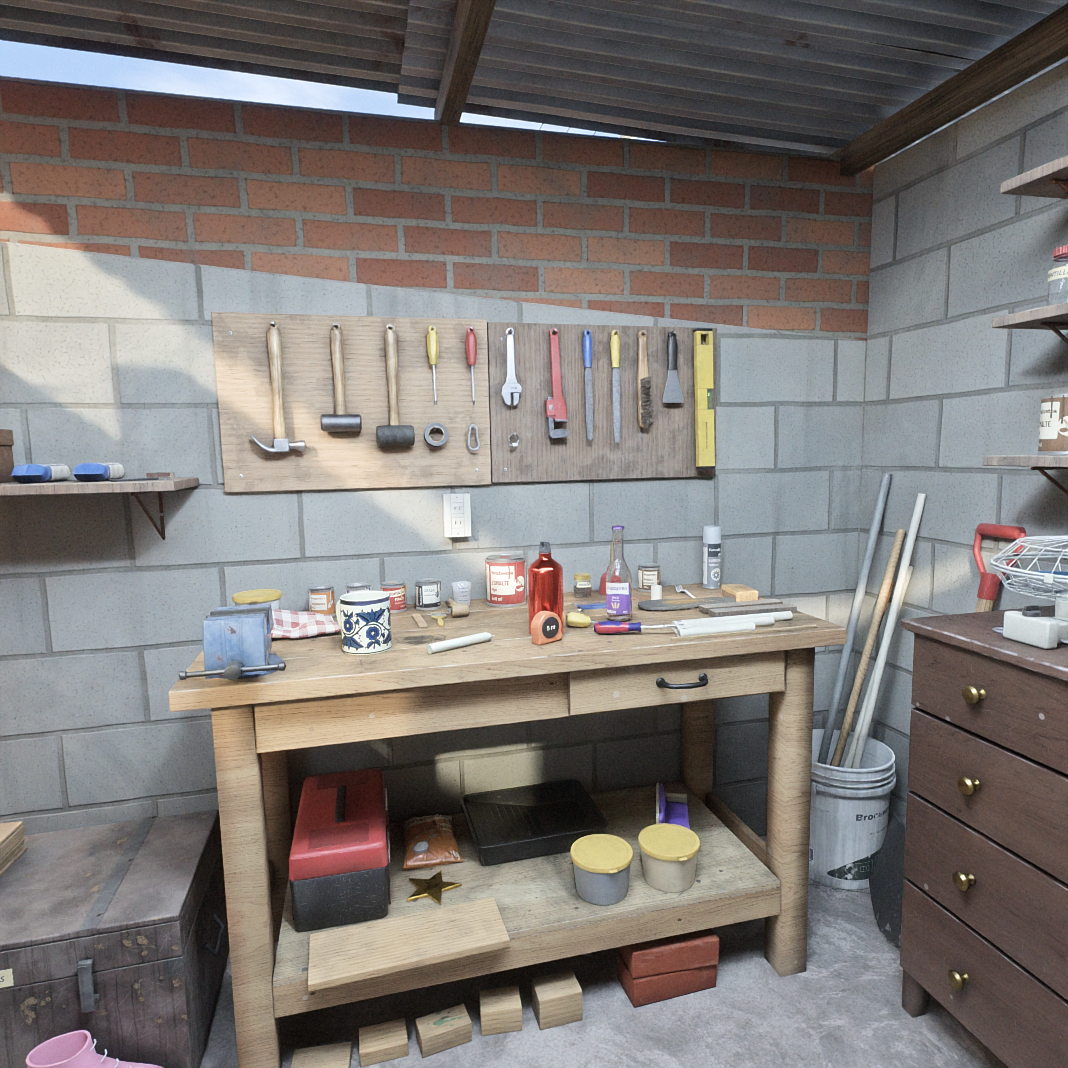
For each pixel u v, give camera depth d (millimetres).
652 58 1699
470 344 1852
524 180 1901
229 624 1232
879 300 2144
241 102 1712
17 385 1655
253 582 1836
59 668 1745
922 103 1819
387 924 1529
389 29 1637
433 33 1604
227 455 1769
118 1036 1363
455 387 1890
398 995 1675
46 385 1669
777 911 1690
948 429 1920
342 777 1860
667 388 2012
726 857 1781
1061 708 1187
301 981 1416
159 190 1690
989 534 1781
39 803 1769
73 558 1725
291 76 1853
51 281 1648
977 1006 1386
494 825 1886
